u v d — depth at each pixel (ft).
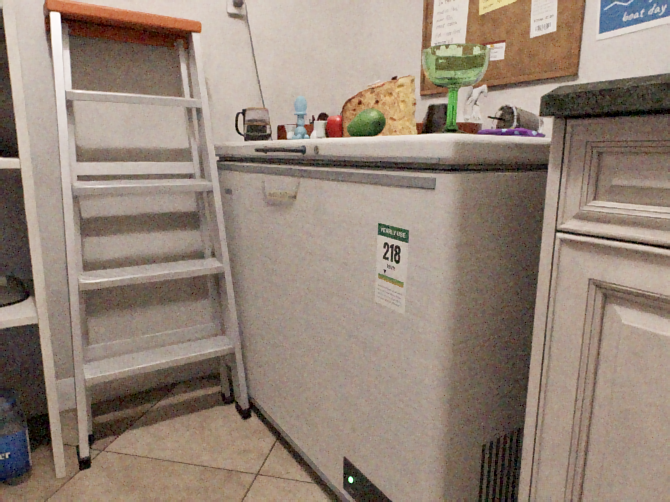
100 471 4.045
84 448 4.063
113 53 4.737
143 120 4.988
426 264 2.516
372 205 2.862
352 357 3.209
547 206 2.202
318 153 3.300
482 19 4.636
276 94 5.753
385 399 2.938
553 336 2.249
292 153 3.621
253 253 4.484
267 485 3.896
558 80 4.078
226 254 4.772
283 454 4.301
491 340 2.709
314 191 3.424
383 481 3.040
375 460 3.094
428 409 2.618
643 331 1.905
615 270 1.980
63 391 4.949
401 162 2.639
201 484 3.900
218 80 5.346
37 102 4.461
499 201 2.548
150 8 4.852
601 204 2.010
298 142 3.540
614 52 3.678
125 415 4.907
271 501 3.718
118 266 5.088
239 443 4.456
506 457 2.991
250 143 4.286
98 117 4.756
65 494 3.771
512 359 2.853
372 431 3.091
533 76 4.217
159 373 5.477
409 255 2.623
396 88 3.544
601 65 3.769
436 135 2.376
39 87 4.450
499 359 2.781
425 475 2.693
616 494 2.060
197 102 4.629
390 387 2.884
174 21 4.496
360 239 3.000
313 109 6.061
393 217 2.708
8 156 4.407
